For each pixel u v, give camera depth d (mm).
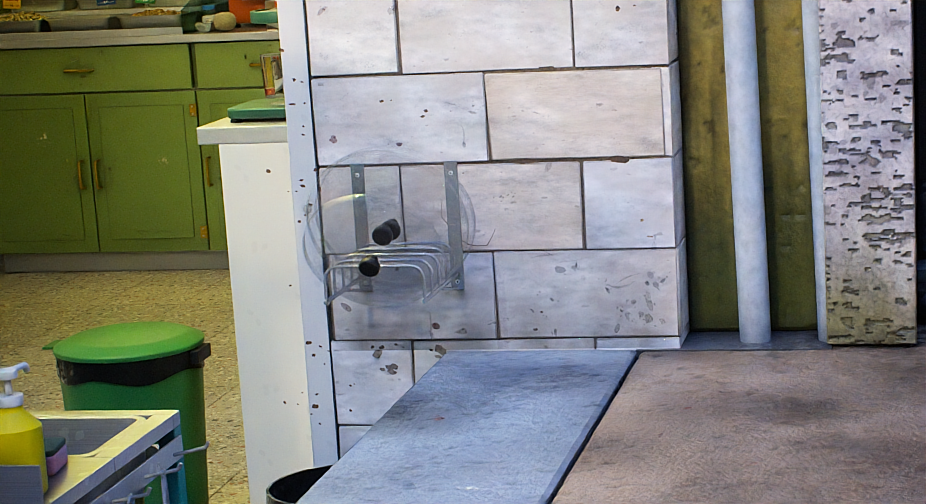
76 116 7423
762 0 3516
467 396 3280
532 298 3570
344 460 2944
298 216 3609
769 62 3537
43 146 7465
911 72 3387
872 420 3033
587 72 3469
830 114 3419
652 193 3494
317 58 3539
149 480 2596
